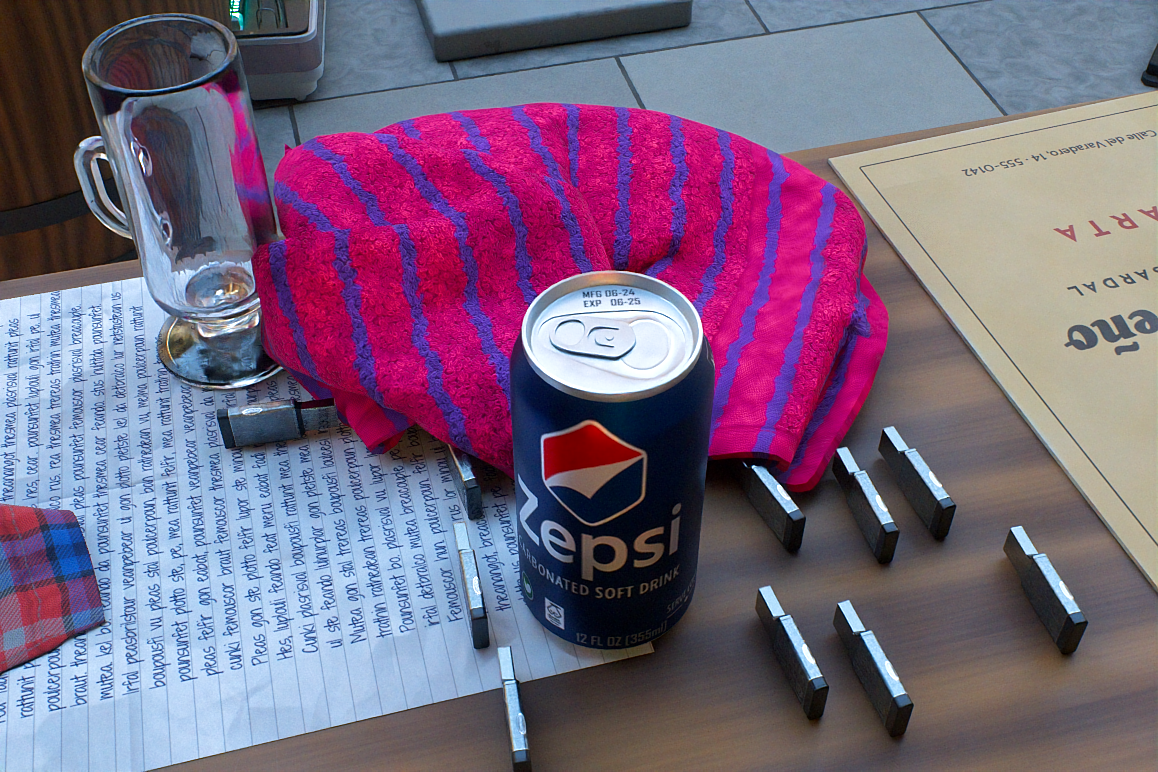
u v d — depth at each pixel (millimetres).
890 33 2603
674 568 425
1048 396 531
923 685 443
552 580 427
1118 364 544
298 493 500
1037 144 648
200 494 500
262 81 2396
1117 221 607
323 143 543
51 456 513
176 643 454
